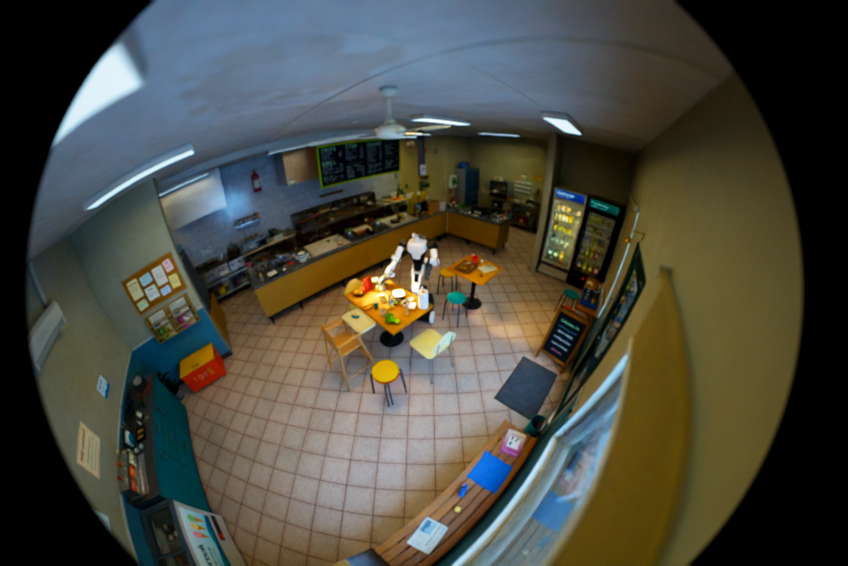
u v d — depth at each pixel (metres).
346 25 0.394
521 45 0.501
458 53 0.674
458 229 6.181
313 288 4.235
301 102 1.257
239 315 4.105
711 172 0.261
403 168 8.647
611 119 1.170
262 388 2.743
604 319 2.069
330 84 1.002
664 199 0.833
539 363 2.993
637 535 0.108
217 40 0.220
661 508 0.096
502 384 2.789
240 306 4.363
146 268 1.753
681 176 0.546
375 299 3.195
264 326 3.837
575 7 0.178
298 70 0.675
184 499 0.863
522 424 2.284
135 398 1.269
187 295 2.376
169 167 1.495
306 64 0.635
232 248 4.460
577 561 0.174
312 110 1.600
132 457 0.660
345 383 2.910
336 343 2.772
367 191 7.011
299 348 3.418
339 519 1.470
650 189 1.253
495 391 2.714
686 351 0.295
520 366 2.988
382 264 5.551
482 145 7.225
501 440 1.796
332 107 1.676
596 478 0.407
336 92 1.205
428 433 2.323
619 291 1.779
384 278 3.203
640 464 0.267
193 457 1.541
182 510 0.672
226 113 0.885
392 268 3.258
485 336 3.526
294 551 1.068
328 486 1.765
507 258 5.609
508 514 1.039
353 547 1.226
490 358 3.166
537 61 0.613
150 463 0.781
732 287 0.178
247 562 0.769
